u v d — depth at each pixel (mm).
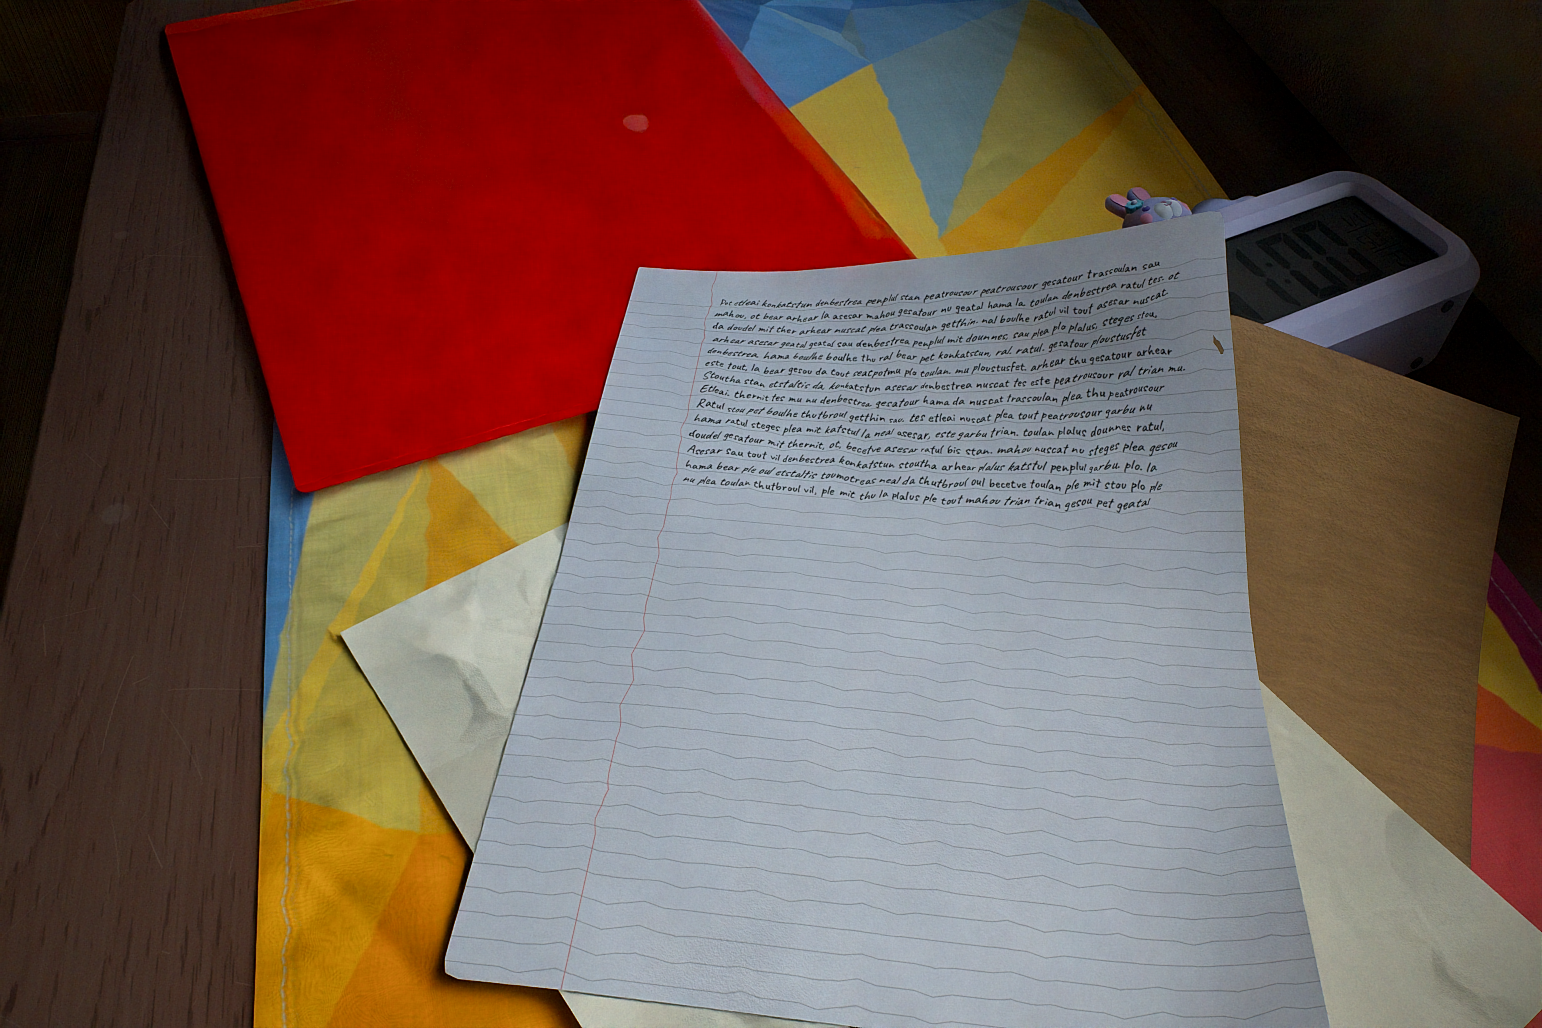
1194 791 359
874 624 394
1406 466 413
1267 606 397
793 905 333
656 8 636
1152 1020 315
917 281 475
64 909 332
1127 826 352
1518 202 545
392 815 352
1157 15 668
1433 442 416
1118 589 402
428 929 331
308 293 487
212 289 497
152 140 562
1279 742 371
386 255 503
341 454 432
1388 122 616
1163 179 567
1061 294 452
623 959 322
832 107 597
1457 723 377
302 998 318
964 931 330
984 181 562
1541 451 463
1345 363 421
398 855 344
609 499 426
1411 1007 322
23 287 1657
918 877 340
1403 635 393
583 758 361
